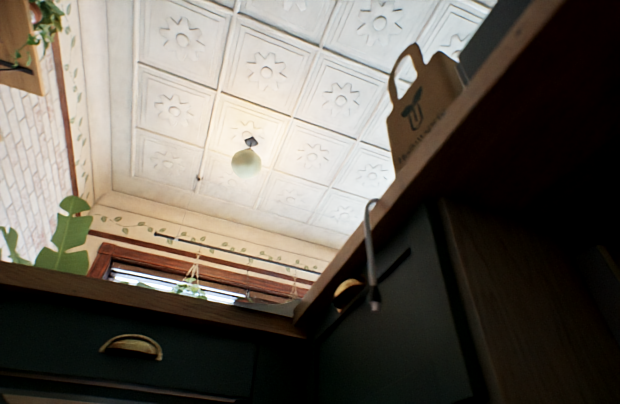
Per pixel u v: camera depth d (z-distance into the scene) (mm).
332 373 631
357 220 3918
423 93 590
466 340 366
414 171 469
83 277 708
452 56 2591
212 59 2685
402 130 617
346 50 2596
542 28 332
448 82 535
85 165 3202
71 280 696
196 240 3861
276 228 4084
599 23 328
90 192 3518
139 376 668
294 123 3060
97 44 2632
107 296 700
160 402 673
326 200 3722
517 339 375
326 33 2509
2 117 1919
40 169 2447
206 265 3726
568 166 443
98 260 3365
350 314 624
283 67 2695
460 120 404
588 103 383
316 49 2591
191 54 2656
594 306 454
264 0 2385
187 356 715
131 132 3193
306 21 2465
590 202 485
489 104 386
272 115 3012
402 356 455
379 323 526
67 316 687
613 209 492
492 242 461
